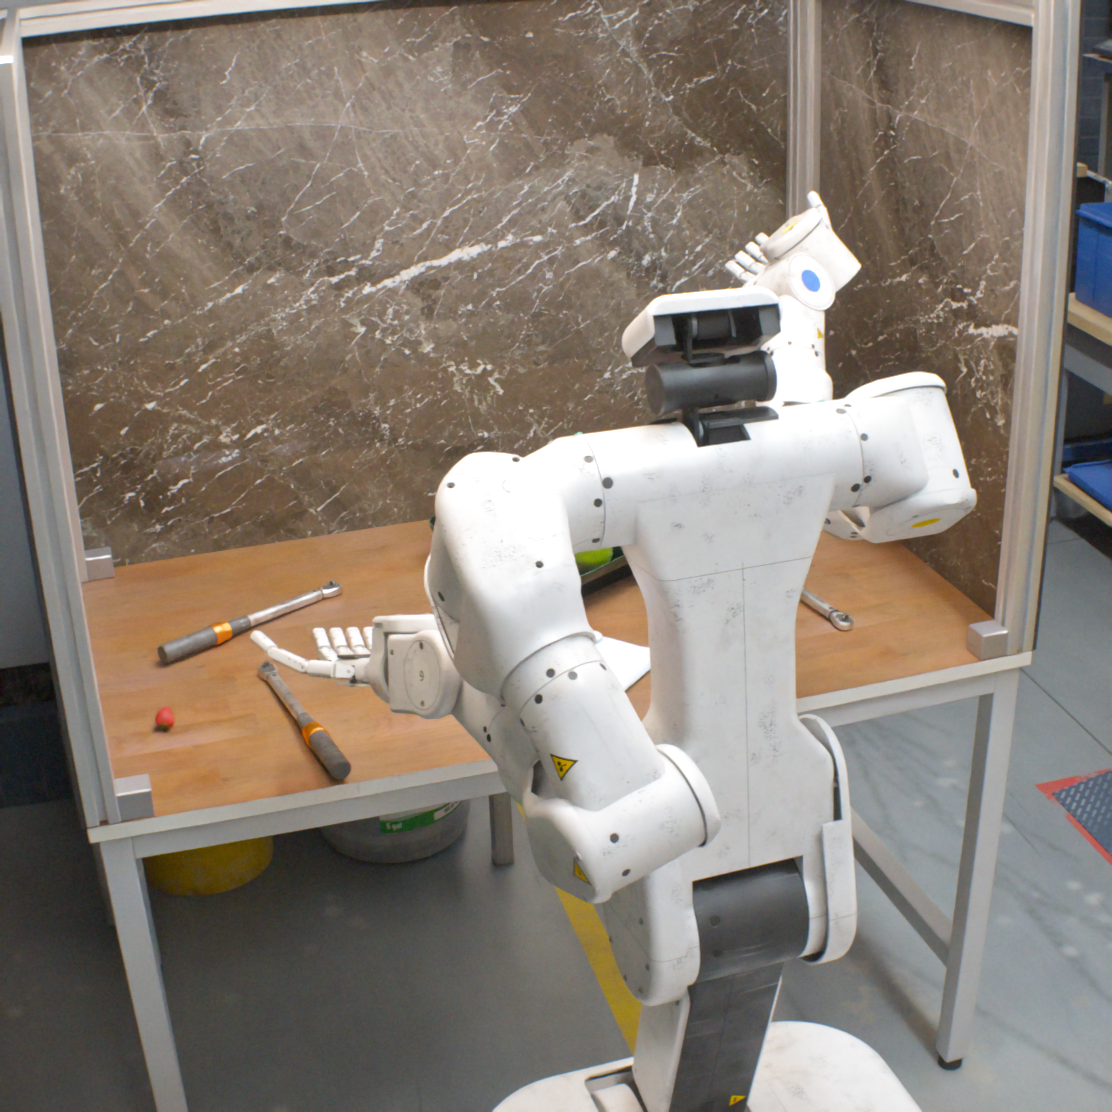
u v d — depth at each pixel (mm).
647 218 2459
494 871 2932
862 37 2264
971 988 2335
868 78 2270
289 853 2994
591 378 2536
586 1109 1847
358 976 2663
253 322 2337
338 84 2238
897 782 3155
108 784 1765
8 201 1500
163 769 1891
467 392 2482
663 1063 1725
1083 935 2683
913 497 1522
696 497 1429
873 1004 2555
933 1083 2376
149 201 2220
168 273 2269
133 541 2409
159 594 2326
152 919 2620
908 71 2158
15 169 1482
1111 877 2829
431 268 2387
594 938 2744
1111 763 3178
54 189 2171
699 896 1553
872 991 2585
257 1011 2581
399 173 2316
